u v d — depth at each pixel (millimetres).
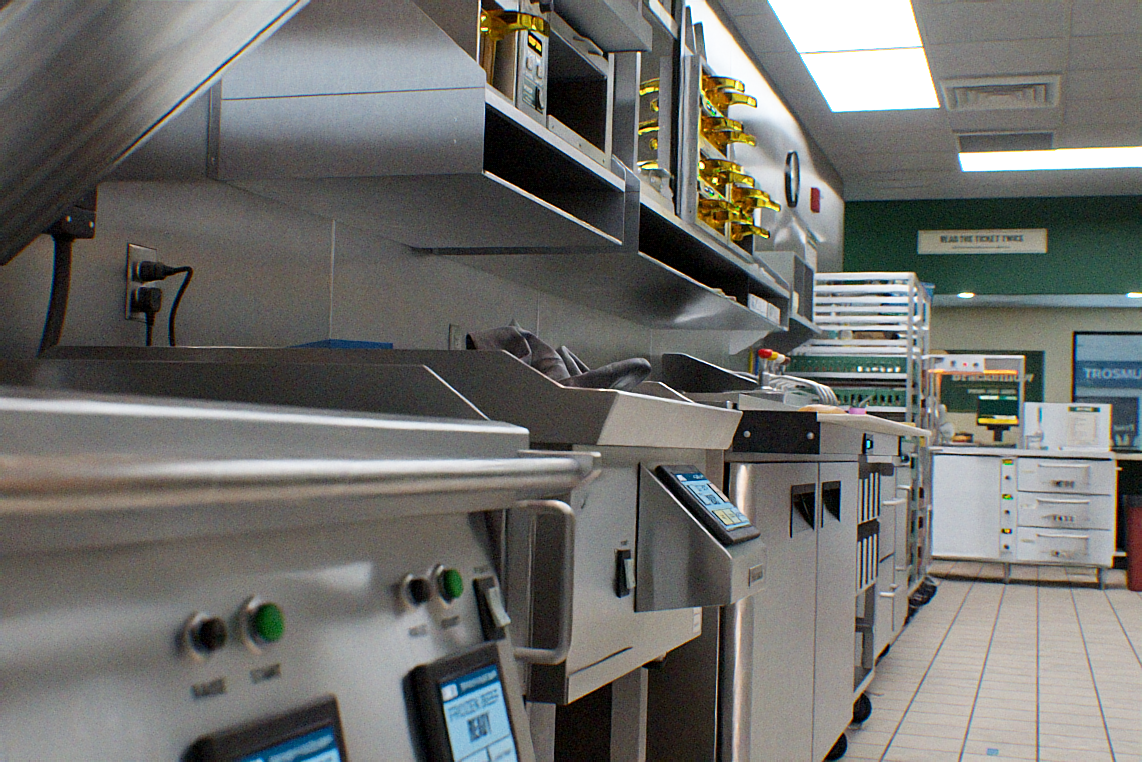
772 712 2687
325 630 976
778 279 5122
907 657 6097
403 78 2341
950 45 6723
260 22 1376
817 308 7310
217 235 2447
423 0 2349
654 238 3752
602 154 2971
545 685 1541
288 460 776
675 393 2191
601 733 2545
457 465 991
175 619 817
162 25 1292
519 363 1553
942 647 6452
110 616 763
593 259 3316
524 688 1348
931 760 4048
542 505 1319
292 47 2406
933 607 8147
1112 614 8078
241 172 2424
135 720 761
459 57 2313
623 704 2133
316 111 2387
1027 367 18128
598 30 2863
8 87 1241
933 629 7113
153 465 652
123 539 727
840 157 9348
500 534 1309
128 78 1331
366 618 1037
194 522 788
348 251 2910
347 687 986
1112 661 6177
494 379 1560
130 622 778
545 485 1174
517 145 2634
